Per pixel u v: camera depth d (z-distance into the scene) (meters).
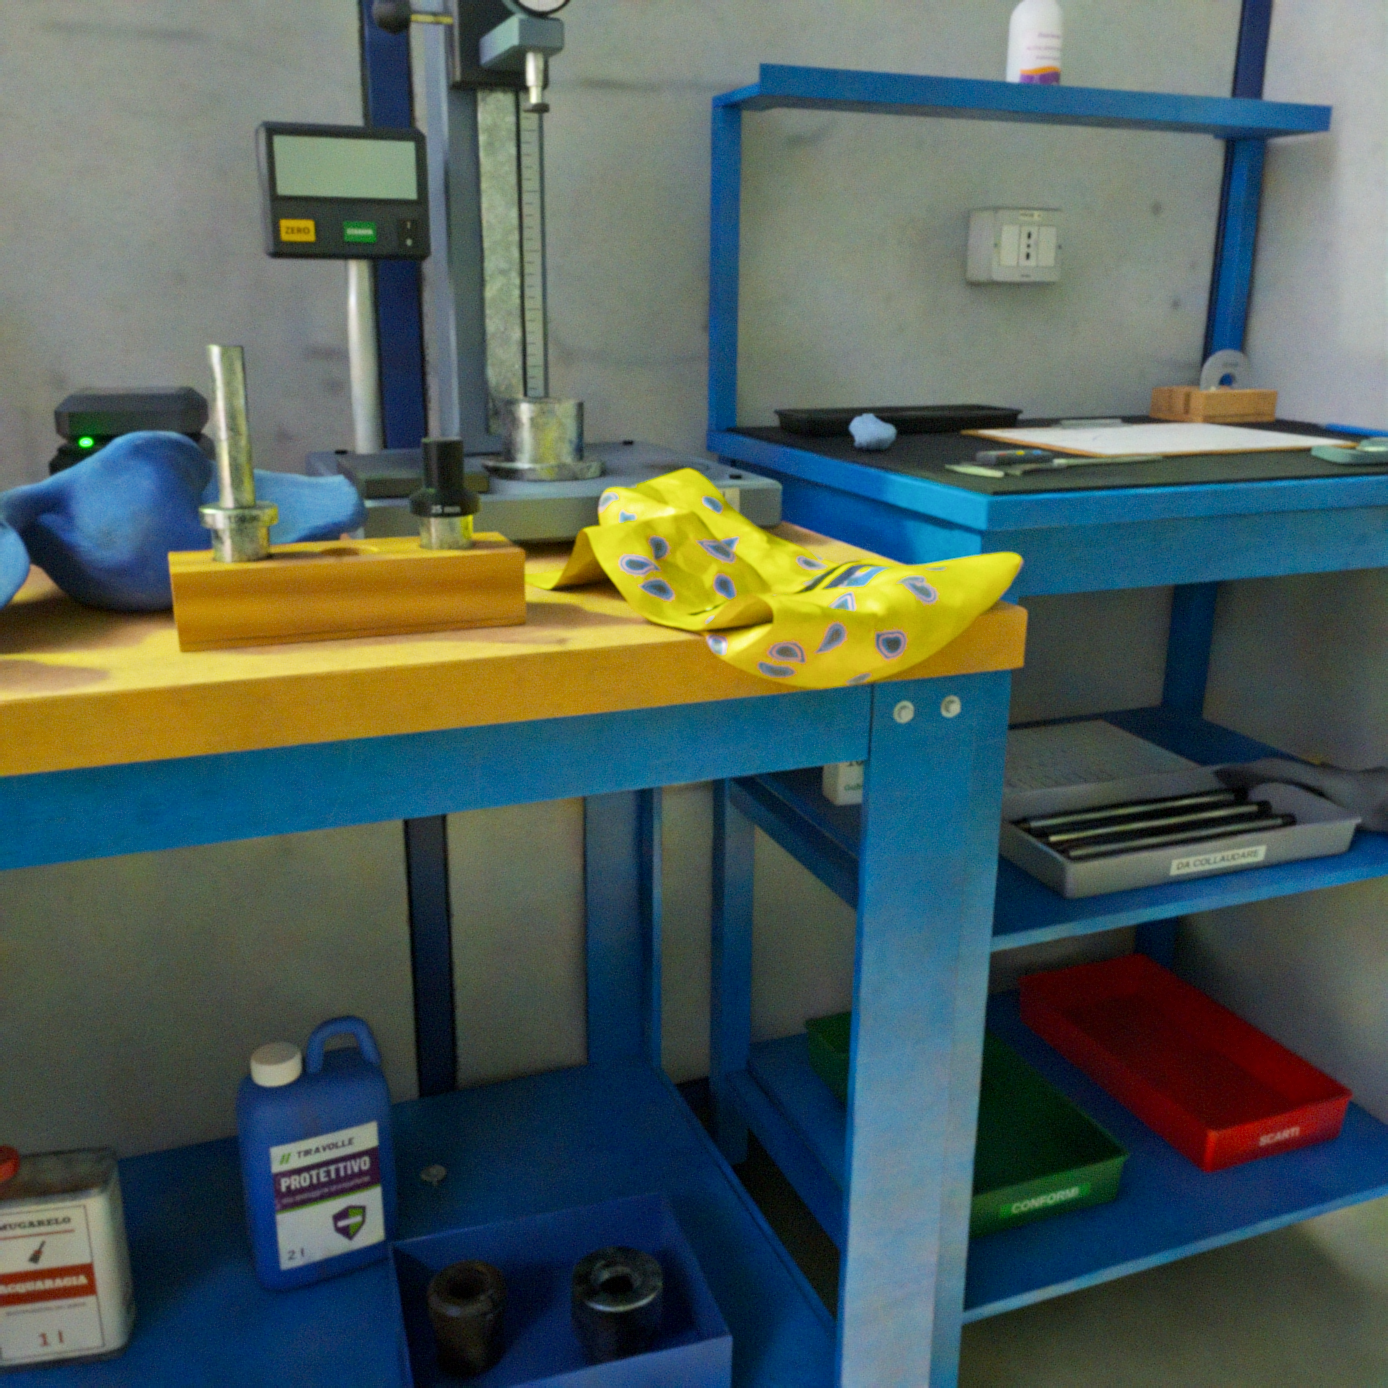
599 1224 1.291
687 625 0.815
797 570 0.985
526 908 1.599
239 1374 1.170
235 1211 1.376
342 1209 1.260
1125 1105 1.606
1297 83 1.625
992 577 0.877
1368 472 1.168
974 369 1.629
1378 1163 1.510
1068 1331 1.501
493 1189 1.413
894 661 0.824
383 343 1.370
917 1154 1.009
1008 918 1.209
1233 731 1.733
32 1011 1.419
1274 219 1.677
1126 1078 1.596
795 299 1.521
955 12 1.501
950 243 1.573
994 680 1.090
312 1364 1.182
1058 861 1.240
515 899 1.590
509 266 1.202
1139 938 1.945
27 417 1.271
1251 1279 1.583
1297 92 1.626
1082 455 1.265
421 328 1.392
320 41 1.278
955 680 0.909
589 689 0.791
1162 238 1.677
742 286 1.494
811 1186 1.487
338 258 1.134
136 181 1.253
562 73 1.366
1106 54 1.583
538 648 0.781
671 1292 1.265
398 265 1.355
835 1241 1.438
